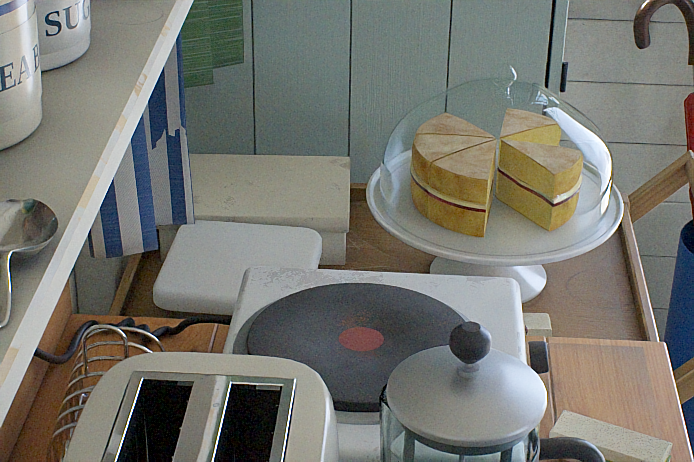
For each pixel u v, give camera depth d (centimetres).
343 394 103.1
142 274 156.0
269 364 89.5
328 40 169.8
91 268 153.5
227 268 143.3
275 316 112.8
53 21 78.2
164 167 130.1
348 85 172.7
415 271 157.5
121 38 84.4
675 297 226.2
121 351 123.7
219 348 124.3
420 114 173.9
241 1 163.2
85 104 76.0
